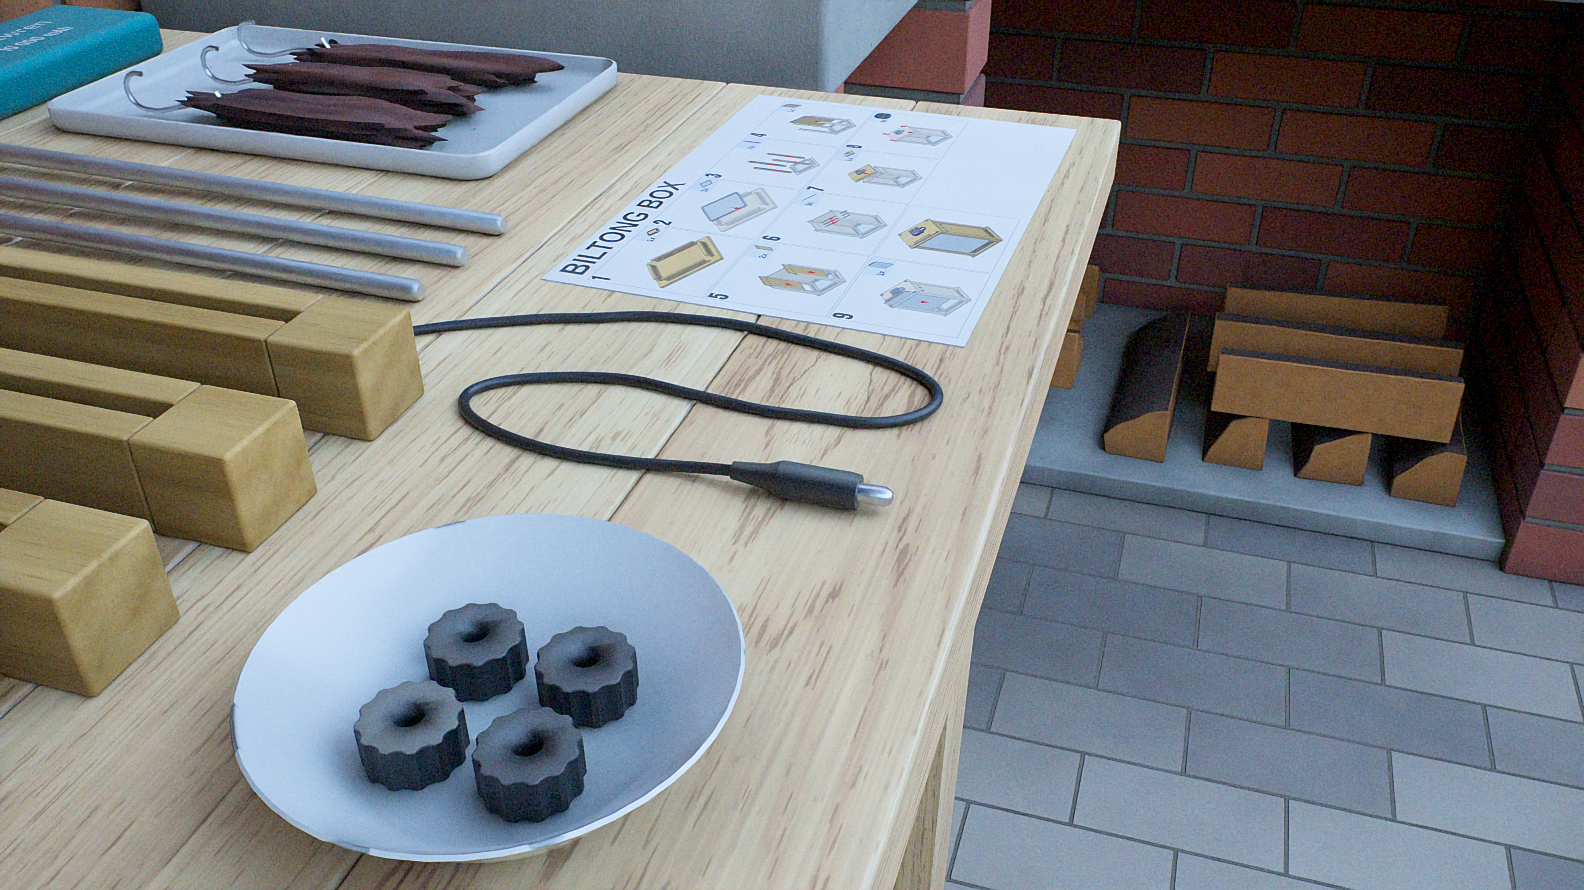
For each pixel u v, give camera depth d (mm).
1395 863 1310
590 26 717
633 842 263
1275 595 1659
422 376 419
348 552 343
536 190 550
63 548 295
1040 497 1841
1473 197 1994
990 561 372
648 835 264
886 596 326
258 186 533
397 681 298
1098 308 2245
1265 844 1330
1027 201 535
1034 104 2125
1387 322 1889
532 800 258
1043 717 1482
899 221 519
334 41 707
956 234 508
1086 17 2030
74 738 287
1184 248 2172
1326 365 1729
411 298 460
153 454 333
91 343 401
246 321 387
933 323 447
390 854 232
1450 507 1754
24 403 348
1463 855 1317
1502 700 1500
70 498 352
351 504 361
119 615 300
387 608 304
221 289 405
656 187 550
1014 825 1352
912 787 291
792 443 385
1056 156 578
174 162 579
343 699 287
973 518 354
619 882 254
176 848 262
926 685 300
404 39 694
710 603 294
